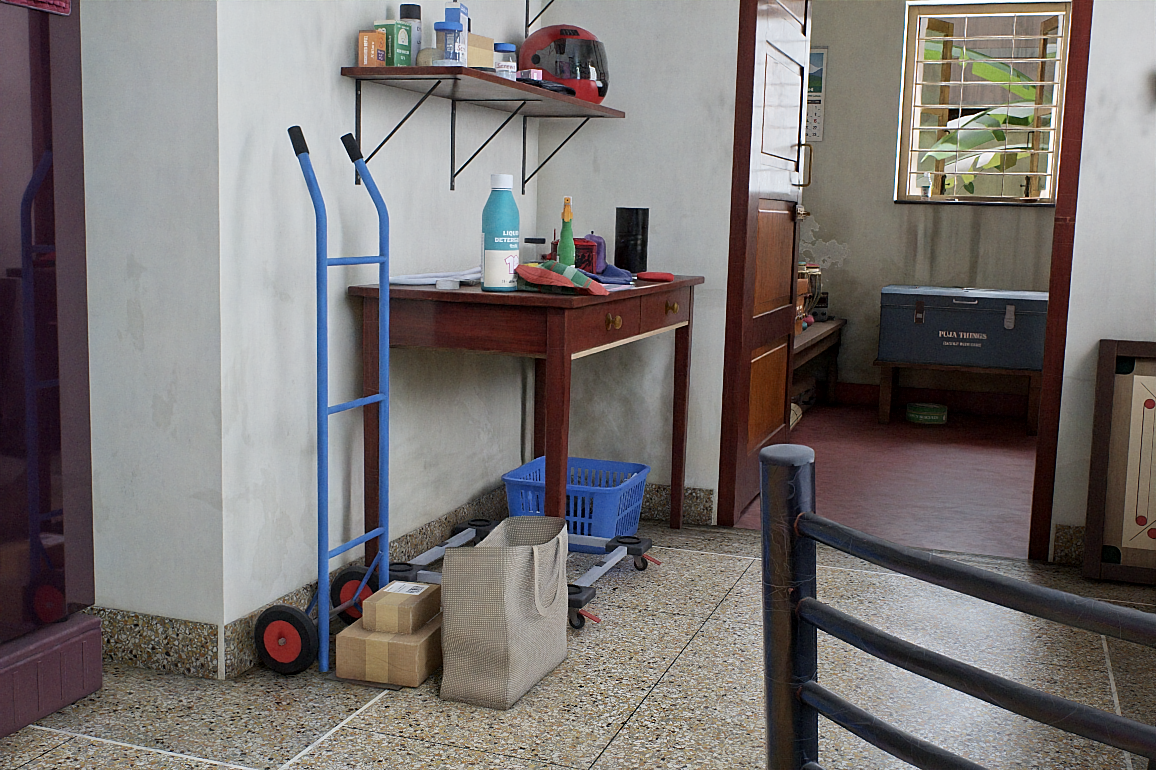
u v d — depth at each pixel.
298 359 2.735
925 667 0.519
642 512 4.009
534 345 2.781
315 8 2.699
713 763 2.230
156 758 2.187
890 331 5.934
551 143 3.973
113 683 2.518
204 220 2.439
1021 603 0.475
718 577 3.377
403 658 2.531
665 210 3.878
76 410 2.374
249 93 2.492
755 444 4.301
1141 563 3.417
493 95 3.202
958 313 5.823
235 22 2.431
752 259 3.970
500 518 3.882
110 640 2.624
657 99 3.844
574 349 2.807
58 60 2.265
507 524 2.738
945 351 5.863
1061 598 0.464
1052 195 6.277
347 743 2.269
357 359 2.983
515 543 2.752
